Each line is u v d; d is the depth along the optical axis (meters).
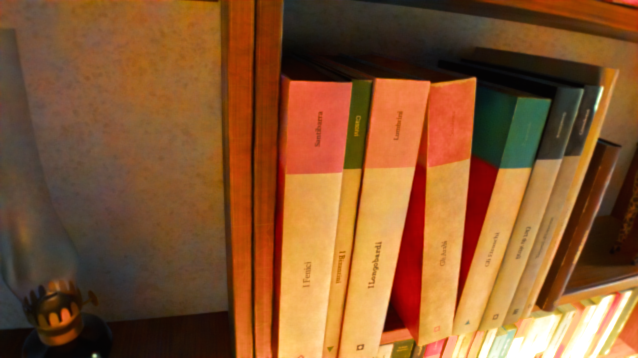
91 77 0.411
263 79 0.275
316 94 0.261
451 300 0.394
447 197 0.333
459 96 0.294
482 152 0.366
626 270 0.575
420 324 0.397
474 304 0.415
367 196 0.307
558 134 0.344
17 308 0.498
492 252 0.387
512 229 0.384
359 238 0.323
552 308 0.473
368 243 0.327
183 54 0.429
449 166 0.319
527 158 0.348
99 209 0.475
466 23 0.507
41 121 0.414
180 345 0.521
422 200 0.336
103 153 0.449
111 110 0.432
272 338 0.390
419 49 0.505
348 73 0.316
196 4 0.412
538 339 0.590
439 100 0.291
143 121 0.447
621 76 0.626
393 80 0.272
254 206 0.316
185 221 0.515
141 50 0.415
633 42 0.586
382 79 0.269
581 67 0.362
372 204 0.311
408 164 0.305
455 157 0.317
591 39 0.576
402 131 0.291
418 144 0.301
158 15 0.405
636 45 0.608
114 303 0.537
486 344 0.552
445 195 0.331
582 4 0.325
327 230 0.310
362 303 0.355
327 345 0.373
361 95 0.274
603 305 0.620
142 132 0.452
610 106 0.647
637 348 0.709
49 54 0.390
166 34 0.416
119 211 0.483
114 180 0.466
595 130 0.362
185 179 0.491
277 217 0.323
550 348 0.616
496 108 0.344
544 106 0.328
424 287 0.374
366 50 0.486
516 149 0.339
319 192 0.293
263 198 0.314
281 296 0.327
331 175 0.290
